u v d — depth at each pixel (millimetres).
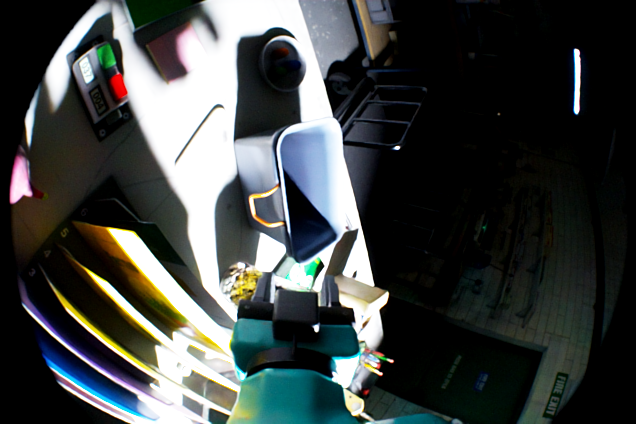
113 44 235
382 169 1952
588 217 2402
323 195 486
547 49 3913
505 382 1727
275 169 366
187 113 367
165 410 412
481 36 1506
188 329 325
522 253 2261
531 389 1504
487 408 1616
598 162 3001
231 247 494
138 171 330
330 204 488
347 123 1522
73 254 260
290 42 457
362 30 1586
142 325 233
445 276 2178
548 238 2223
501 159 2863
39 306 171
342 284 743
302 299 201
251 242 529
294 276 603
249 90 440
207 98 385
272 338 188
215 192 443
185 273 290
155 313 359
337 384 161
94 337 290
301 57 487
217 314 352
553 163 3385
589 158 3158
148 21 251
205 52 354
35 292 205
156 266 195
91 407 800
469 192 3486
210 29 343
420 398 1896
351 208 774
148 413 280
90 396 248
